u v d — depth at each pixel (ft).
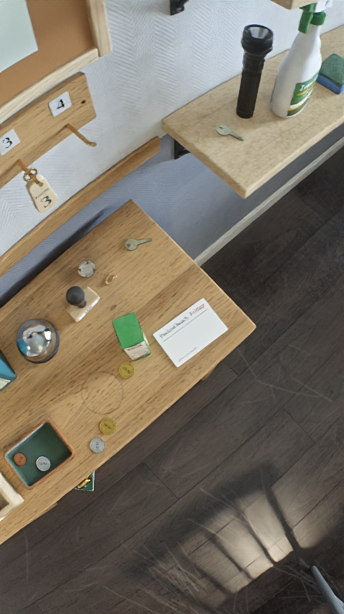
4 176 1.558
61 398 2.169
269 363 4.818
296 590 4.050
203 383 4.773
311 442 4.564
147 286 2.322
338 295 5.017
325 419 4.629
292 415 4.655
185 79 1.951
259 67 1.707
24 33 1.029
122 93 1.726
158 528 4.335
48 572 4.158
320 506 4.350
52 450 2.077
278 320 4.948
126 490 4.461
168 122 2.116
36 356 2.119
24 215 1.952
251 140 2.079
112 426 2.123
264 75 2.222
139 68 1.648
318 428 4.604
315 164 5.273
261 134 2.090
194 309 2.278
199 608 4.027
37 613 3.973
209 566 4.191
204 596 4.076
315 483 4.430
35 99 1.386
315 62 1.748
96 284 2.330
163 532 4.321
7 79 1.160
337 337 4.880
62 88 1.390
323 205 5.347
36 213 2.017
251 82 1.821
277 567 4.156
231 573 4.157
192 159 2.799
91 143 1.506
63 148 1.767
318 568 4.122
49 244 2.349
